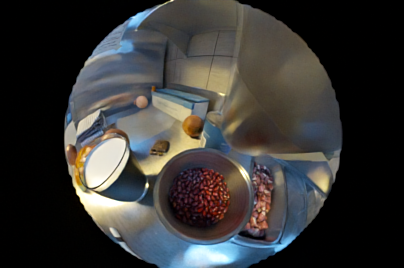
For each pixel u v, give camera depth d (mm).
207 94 352
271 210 126
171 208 90
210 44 231
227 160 130
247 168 197
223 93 328
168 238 52
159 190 70
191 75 373
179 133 266
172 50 343
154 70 387
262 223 99
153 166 151
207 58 279
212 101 355
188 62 340
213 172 153
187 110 274
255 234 76
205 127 154
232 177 128
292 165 222
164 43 291
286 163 236
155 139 218
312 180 134
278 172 218
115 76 208
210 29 173
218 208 100
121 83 264
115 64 162
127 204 71
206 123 148
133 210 69
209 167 163
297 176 176
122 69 218
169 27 135
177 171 129
